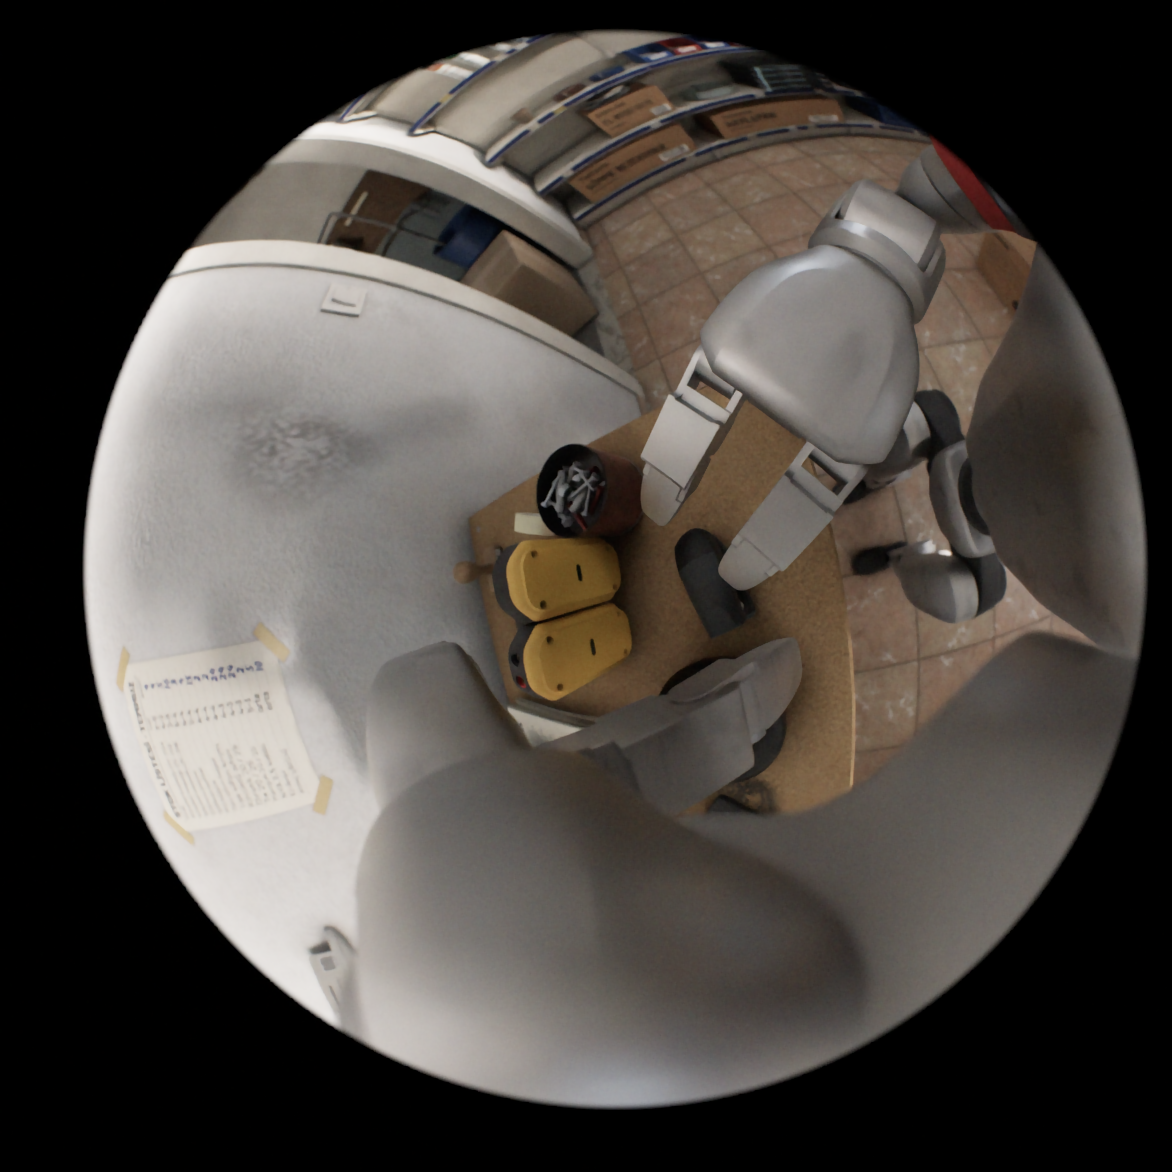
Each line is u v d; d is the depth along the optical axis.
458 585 0.490
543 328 0.786
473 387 0.575
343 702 0.303
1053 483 0.051
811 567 0.242
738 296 0.091
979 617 0.613
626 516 0.308
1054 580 0.066
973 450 0.149
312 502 0.311
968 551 0.225
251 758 0.167
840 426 0.088
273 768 0.189
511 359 0.678
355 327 0.354
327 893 0.156
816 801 0.240
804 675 0.250
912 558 0.440
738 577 0.167
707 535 0.258
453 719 0.057
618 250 1.214
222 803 0.098
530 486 0.417
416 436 0.462
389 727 0.052
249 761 0.163
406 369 0.449
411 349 0.457
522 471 0.652
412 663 0.078
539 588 0.249
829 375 0.084
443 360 0.518
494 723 0.059
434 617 0.445
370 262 0.342
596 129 0.633
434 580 0.457
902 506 0.773
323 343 0.307
